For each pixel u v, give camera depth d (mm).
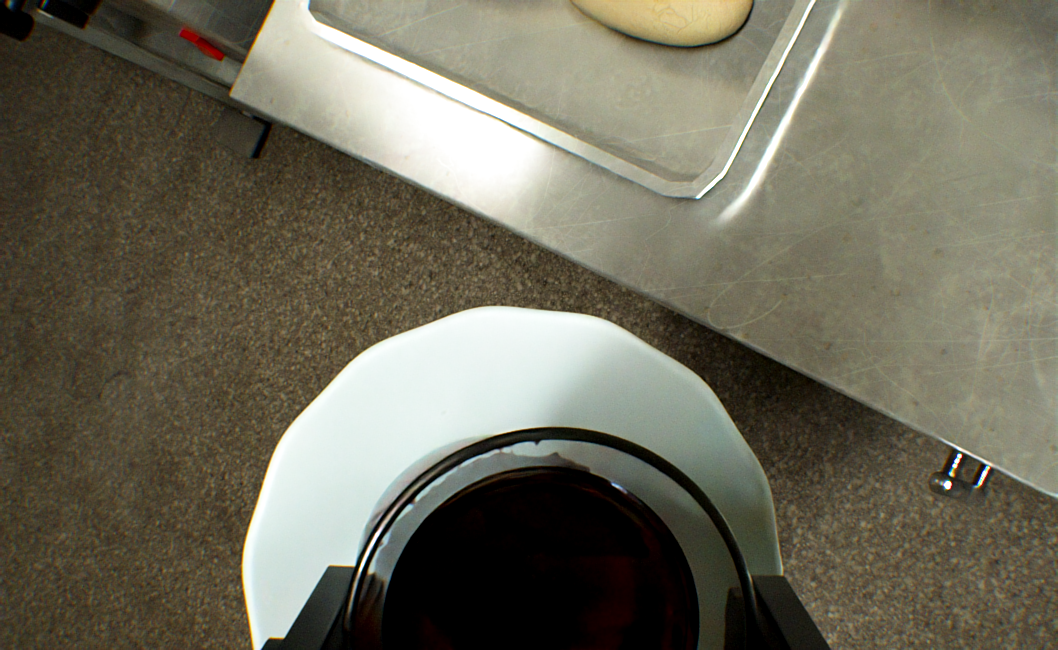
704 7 550
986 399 497
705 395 221
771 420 1468
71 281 2129
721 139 575
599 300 1608
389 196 1805
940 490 591
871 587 1374
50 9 729
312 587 214
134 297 2037
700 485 226
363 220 1821
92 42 1498
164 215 2036
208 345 1931
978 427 497
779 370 1474
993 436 493
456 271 1724
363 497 220
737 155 571
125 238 2075
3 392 2175
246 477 1845
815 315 540
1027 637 1279
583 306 1618
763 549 222
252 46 741
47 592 2028
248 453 1852
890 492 1383
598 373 223
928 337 514
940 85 529
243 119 1926
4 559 2099
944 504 1351
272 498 208
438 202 1760
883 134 539
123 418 2000
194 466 1902
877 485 1392
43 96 2275
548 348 221
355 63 696
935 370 510
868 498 1394
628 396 225
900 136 535
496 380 223
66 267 2143
